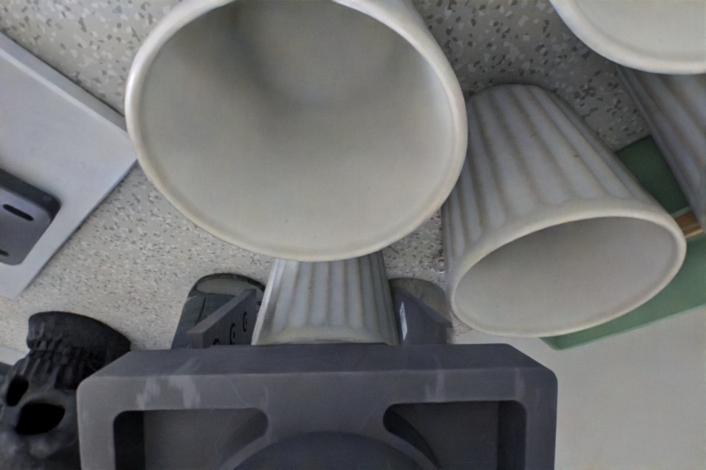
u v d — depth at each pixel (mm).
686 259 246
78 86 169
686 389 287
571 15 64
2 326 349
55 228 228
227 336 130
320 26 143
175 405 79
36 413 334
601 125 190
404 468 75
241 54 136
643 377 312
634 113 184
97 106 173
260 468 72
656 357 311
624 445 300
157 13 149
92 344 334
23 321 340
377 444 79
